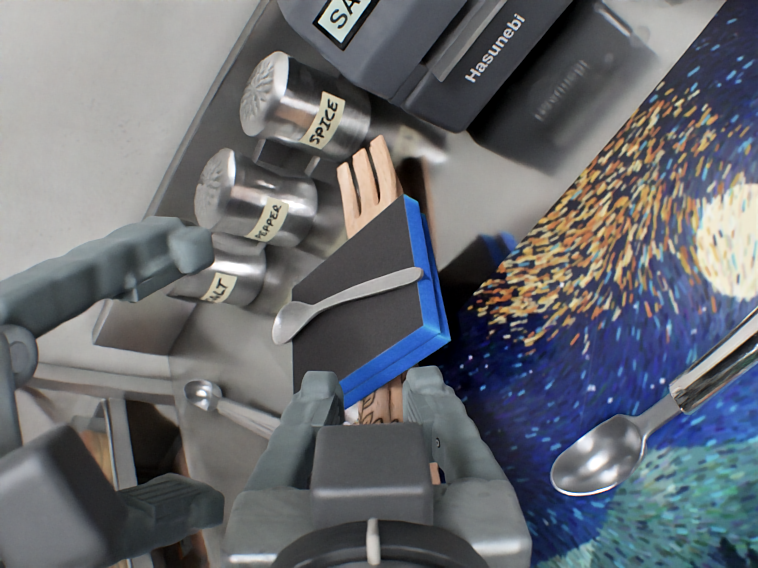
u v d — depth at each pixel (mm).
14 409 147
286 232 564
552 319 353
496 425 368
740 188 277
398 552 151
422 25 360
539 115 392
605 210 338
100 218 639
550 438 337
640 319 310
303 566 151
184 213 645
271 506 184
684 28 316
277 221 552
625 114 341
